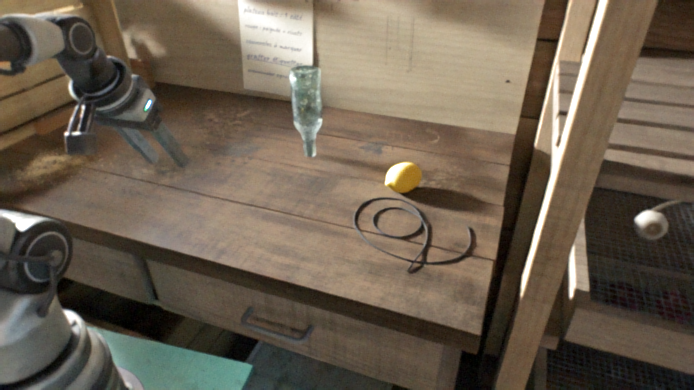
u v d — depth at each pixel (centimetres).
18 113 110.4
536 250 62.0
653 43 90.8
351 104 117.9
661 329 61.6
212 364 70.2
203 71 129.0
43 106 116.0
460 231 77.2
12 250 43.0
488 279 67.9
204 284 78.6
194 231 77.8
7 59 42.4
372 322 65.9
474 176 91.6
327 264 70.8
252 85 124.7
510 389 78.2
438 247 74.0
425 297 65.1
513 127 106.1
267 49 117.9
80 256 88.5
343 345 73.8
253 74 122.9
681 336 61.1
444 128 109.3
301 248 74.0
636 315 63.3
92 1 122.2
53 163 97.1
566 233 59.1
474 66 102.1
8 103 107.8
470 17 97.1
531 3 91.7
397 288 66.5
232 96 126.7
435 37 101.8
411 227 78.2
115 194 87.2
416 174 84.4
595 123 50.8
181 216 81.3
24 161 97.9
